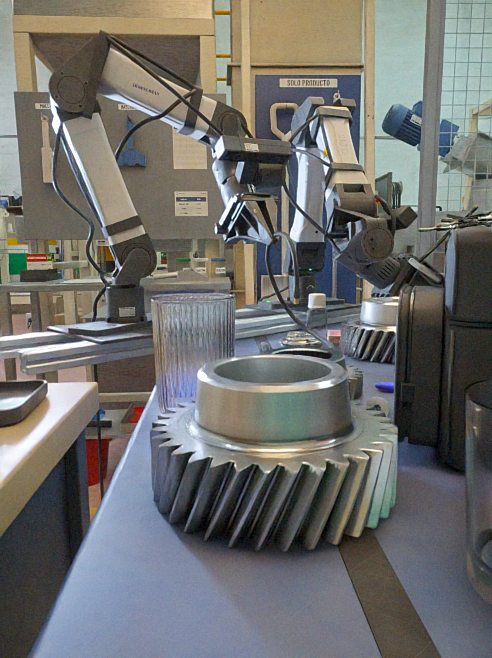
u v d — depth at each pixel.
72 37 2.317
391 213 0.835
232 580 0.259
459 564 0.270
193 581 0.258
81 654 0.213
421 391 0.386
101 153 0.801
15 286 2.001
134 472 0.385
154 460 0.336
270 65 2.603
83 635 0.224
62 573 0.461
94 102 0.767
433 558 0.276
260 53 2.610
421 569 0.266
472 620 0.230
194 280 2.133
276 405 0.302
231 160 0.808
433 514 0.321
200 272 2.313
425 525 0.308
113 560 0.276
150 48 2.358
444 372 0.378
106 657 0.211
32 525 0.391
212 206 2.362
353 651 0.213
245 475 0.284
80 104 0.762
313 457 0.292
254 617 0.233
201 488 0.288
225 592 0.250
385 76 10.440
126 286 0.843
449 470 0.383
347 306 1.143
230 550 0.284
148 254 0.840
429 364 0.381
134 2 2.272
